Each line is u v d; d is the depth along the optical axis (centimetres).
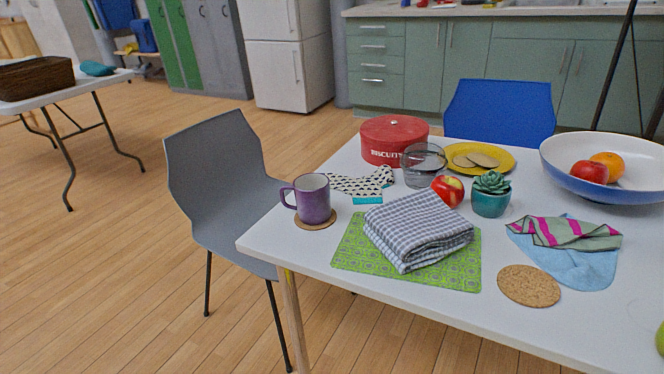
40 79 198.2
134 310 163.6
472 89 153.6
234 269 181.4
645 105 232.3
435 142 117.6
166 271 183.5
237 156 145.4
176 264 187.4
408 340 141.4
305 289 167.1
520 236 76.6
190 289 172.0
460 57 269.5
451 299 64.3
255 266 113.2
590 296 62.8
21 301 173.0
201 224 132.2
